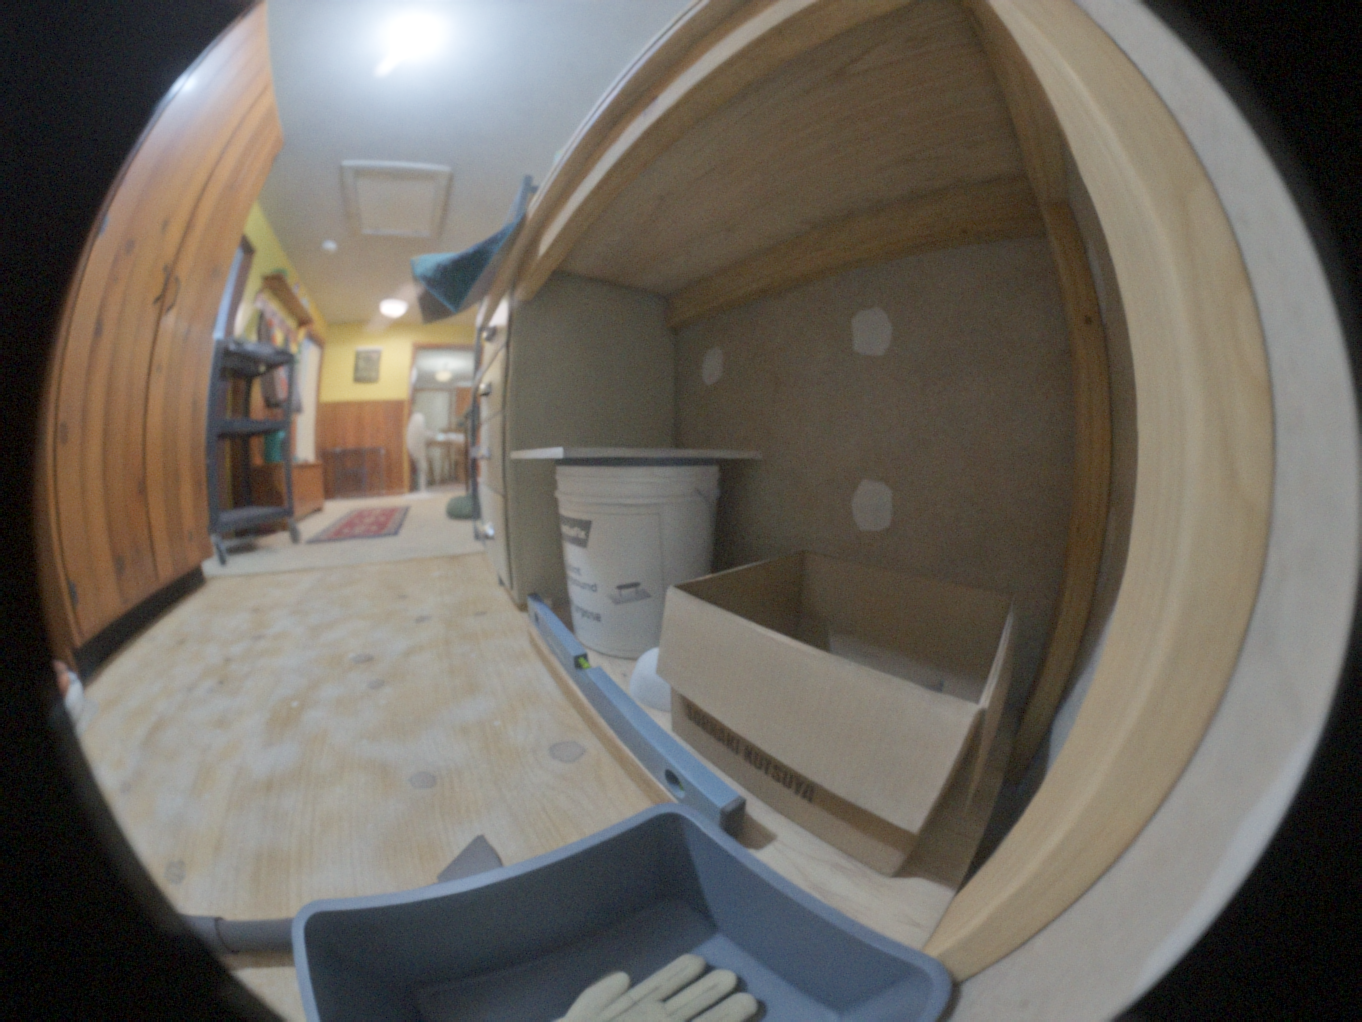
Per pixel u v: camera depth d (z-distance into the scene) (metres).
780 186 0.432
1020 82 0.089
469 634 0.752
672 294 0.877
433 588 1.003
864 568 0.465
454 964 0.085
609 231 0.567
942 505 0.474
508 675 0.615
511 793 0.340
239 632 0.424
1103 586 0.219
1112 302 0.167
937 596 0.385
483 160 1.276
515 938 0.126
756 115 0.288
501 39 0.537
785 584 0.520
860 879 0.184
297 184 0.739
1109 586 0.200
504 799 0.328
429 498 3.388
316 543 1.314
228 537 1.032
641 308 0.855
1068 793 0.075
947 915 0.116
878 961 0.084
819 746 0.225
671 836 0.223
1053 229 0.226
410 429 3.347
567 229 0.430
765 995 0.110
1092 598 0.249
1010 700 0.373
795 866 0.210
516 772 0.380
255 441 1.371
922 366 0.477
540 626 0.633
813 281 0.605
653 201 0.482
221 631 0.384
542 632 0.626
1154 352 0.064
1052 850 0.058
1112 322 0.181
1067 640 0.268
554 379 0.743
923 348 0.471
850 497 0.597
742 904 0.169
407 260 2.066
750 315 0.734
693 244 0.628
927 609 0.396
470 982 0.081
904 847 0.174
